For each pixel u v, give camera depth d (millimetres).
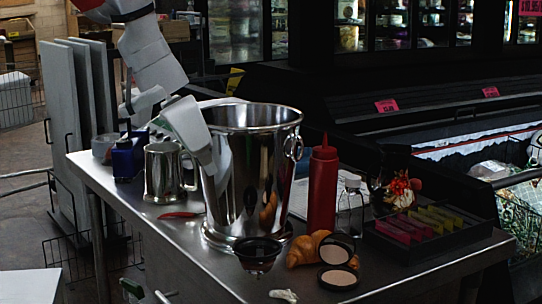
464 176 1316
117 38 4559
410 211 1113
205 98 2323
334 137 1672
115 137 1779
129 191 1445
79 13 10660
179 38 4556
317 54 1934
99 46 2796
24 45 7888
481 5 2218
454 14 7153
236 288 988
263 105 1146
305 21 1866
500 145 2295
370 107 1813
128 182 1497
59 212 3575
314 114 1821
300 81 1843
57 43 3150
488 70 2102
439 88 1948
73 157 1744
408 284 980
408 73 1946
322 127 1758
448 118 1974
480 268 1067
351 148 1616
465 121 1932
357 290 955
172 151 1310
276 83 1965
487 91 2029
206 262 1080
